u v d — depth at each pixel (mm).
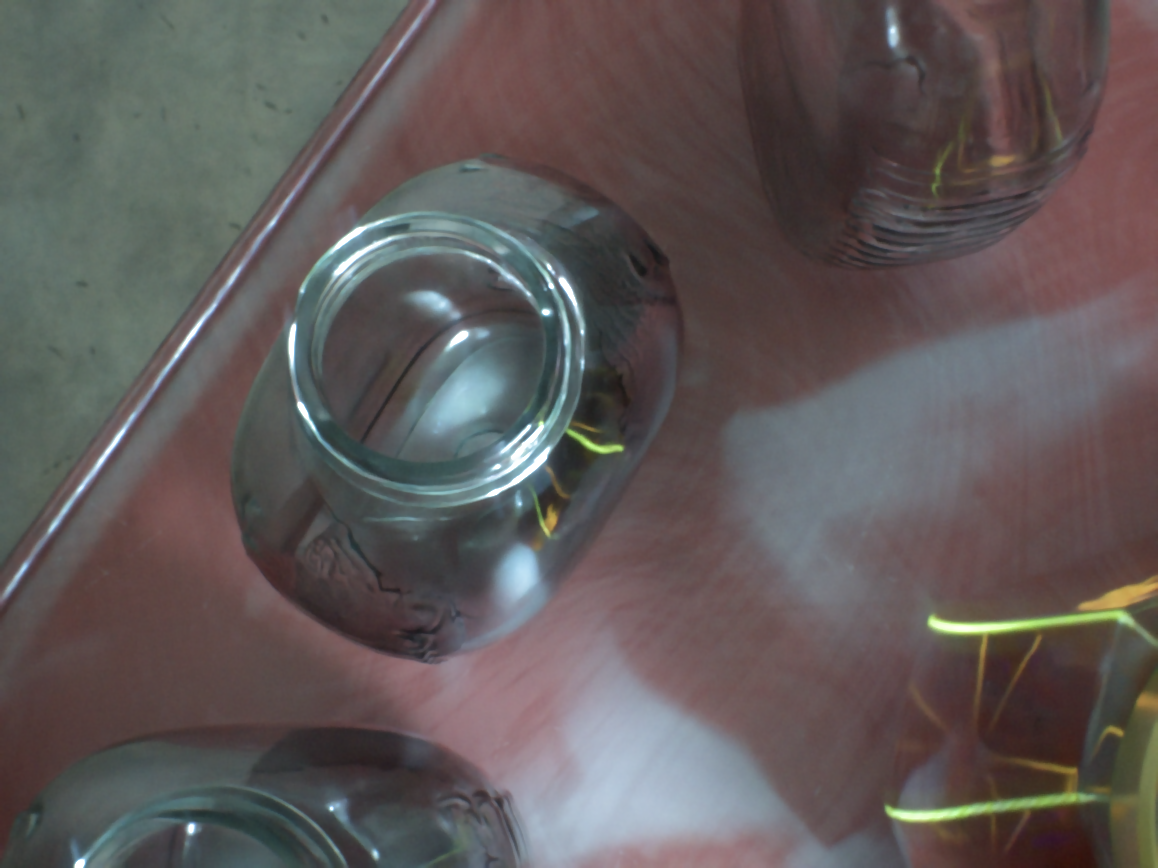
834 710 458
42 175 936
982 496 461
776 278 467
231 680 461
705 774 457
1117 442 461
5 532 920
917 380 464
